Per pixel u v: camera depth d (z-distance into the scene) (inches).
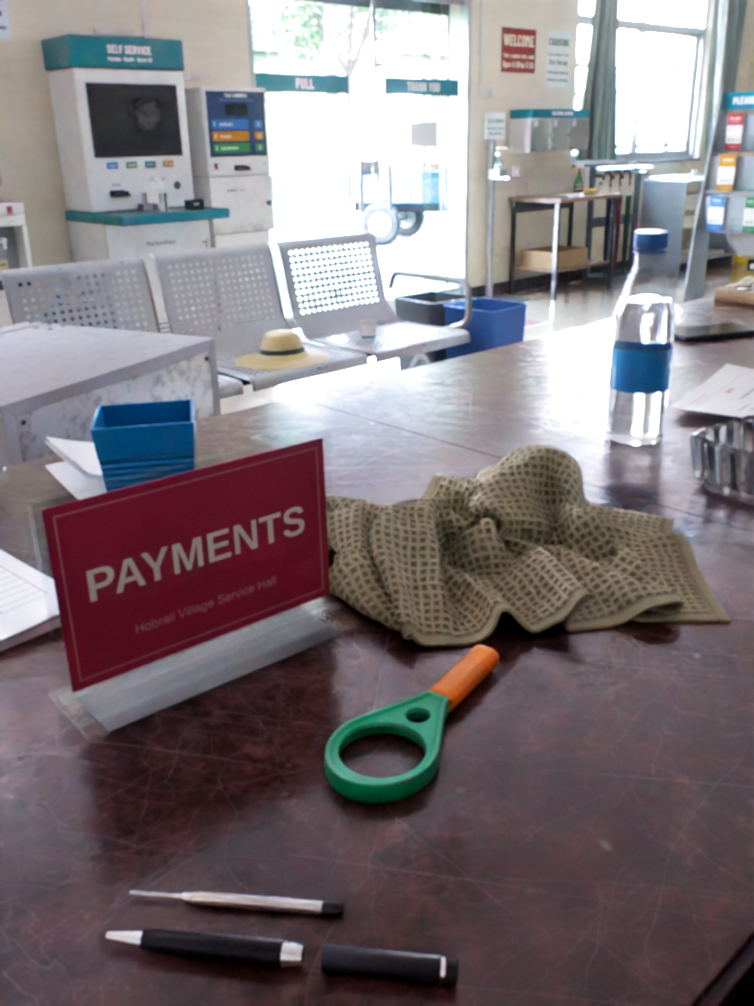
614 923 15.57
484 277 280.55
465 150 261.46
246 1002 14.28
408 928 15.56
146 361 57.55
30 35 175.07
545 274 300.01
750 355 54.80
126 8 186.02
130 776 19.44
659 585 26.03
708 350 56.27
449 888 16.37
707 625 24.92
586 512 27.75
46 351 60.44
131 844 17.55
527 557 27.00
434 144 254.48
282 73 216.08
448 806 18.38
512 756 19.82
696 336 58.75
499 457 38.30
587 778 19.09
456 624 24.82
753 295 70.49
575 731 20.61
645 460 37.58
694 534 30.57
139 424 31.96
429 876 16.64
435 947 15.18
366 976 14.68
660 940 15.23
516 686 22.33
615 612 25.19
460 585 26.12
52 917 15.93
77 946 15.34
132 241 181.87
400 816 18.13
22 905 16.19
